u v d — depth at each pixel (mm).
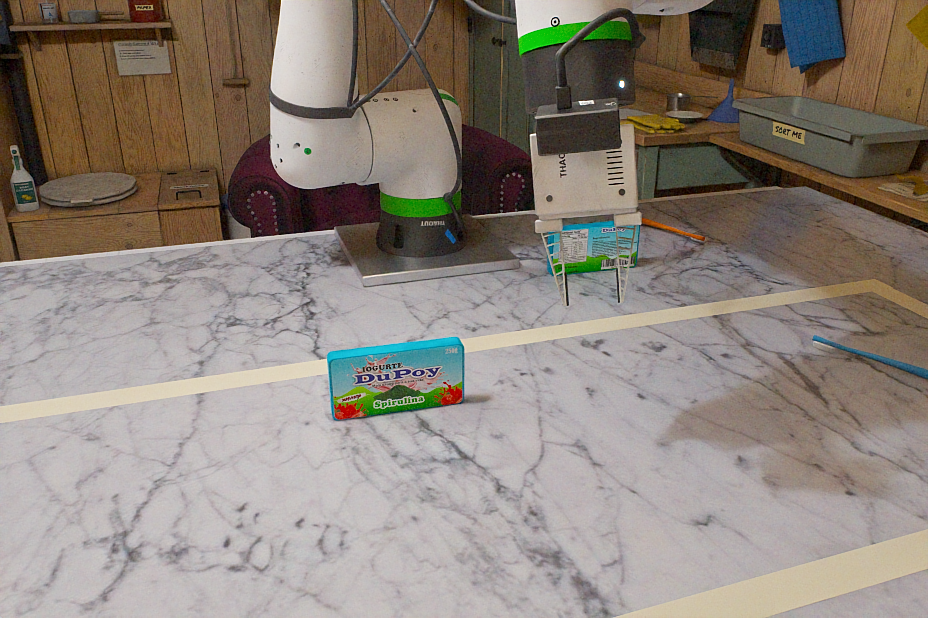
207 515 736
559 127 635
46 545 699
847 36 2140
